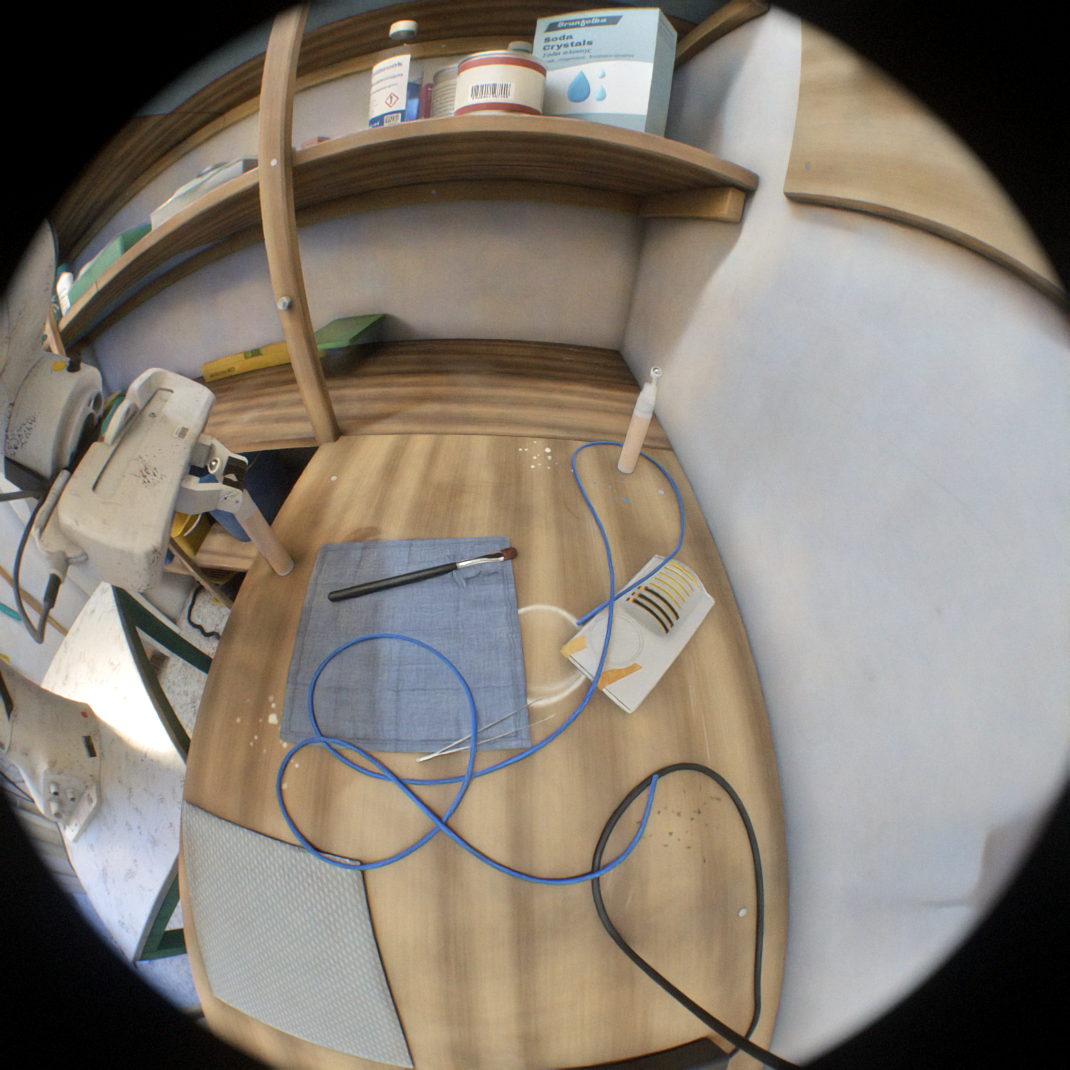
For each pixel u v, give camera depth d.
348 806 0.158
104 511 0.076
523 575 0.285
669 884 0.139
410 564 0.280
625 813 0.173
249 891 0.093
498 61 0.088
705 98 0.146
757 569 0.261
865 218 0.081
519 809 0.173
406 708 0.207
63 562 0.052
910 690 0.099
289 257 0.202
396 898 0.124
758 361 0.244
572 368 0.569
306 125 0.206
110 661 0.195
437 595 0.265
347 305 0.557
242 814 0.132
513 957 0.104
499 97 0.124
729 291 0.265
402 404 0.450
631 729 0.210
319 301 0.536
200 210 0.124
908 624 0.110
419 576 0.265
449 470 0.362
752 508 0.271
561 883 0.139
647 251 0.462
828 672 0.167
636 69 0.093
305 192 0.240
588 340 0.657
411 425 0.415
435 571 0.270
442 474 0.357
